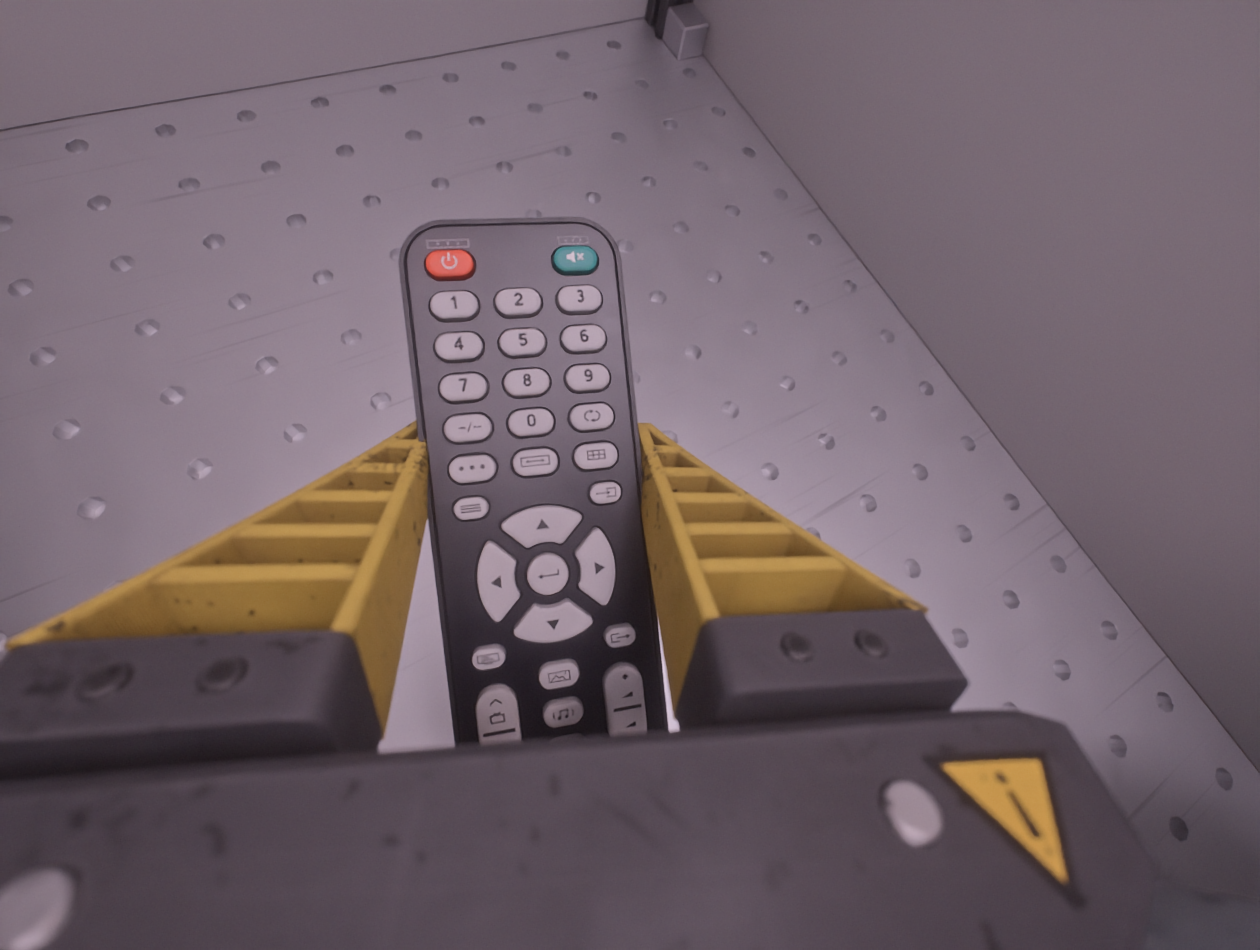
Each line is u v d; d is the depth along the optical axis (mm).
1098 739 346
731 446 375
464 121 438
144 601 76
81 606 71
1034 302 352
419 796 52
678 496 110
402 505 98
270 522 92
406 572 101
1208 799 344
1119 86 278
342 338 359
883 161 402
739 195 459
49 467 301
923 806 56
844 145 424
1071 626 370
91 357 326
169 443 316
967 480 398
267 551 89
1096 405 346
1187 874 326
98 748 60
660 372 386
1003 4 305
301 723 63
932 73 349
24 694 61
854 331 429
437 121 433
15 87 352
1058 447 378
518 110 452
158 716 60
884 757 61
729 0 463
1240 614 328
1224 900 264
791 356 410
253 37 389
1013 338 373
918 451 399
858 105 401
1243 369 281
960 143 352
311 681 66
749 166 474
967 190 360
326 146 407
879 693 76
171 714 61
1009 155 331
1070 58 289
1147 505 345
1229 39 241
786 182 474
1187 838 334
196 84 396
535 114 453
